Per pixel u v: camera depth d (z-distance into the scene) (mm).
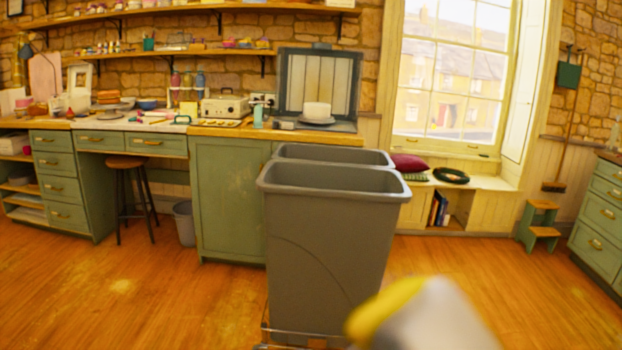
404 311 159
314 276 1090
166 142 1624
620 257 1479
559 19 1792
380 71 2035
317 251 1043
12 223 1970
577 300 1578
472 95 2446
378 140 2215
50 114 1810
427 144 2600
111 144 1644
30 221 1906
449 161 2590
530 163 2180
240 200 1715
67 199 1787
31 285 1413
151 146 1636
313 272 1084
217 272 1843
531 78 2083
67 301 1379
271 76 2156
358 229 1005
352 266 1058
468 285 1817
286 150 1467
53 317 1248
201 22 2040
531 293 1698
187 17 2029
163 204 2455
